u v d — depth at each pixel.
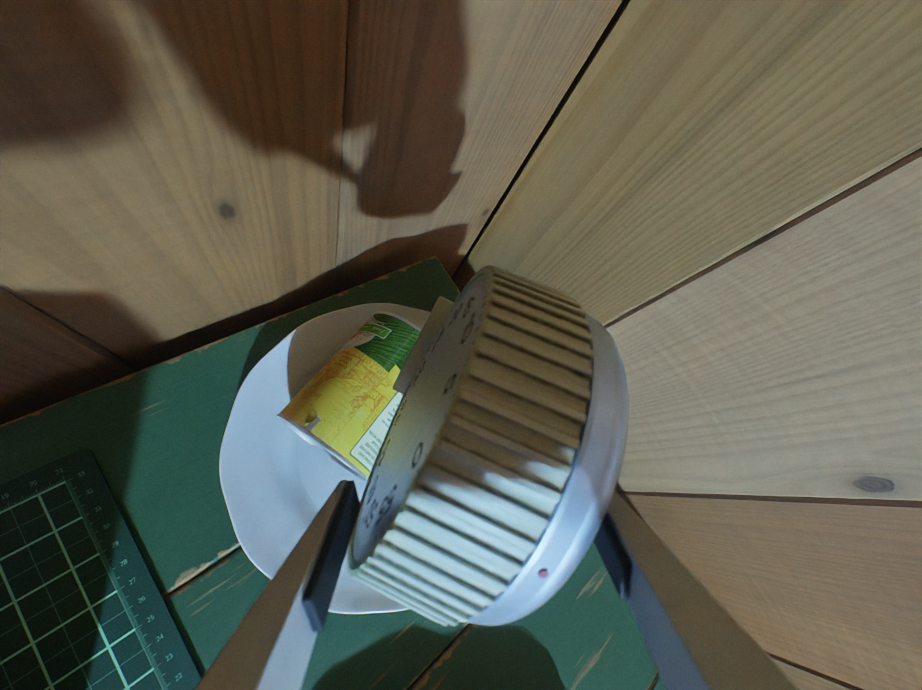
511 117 0.284
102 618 0.208
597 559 0.330
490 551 0.065
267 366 0.270
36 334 0.206
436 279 0.376
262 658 0.055
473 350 0.070
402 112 0.217
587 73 0.281
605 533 0.073
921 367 0.210
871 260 0.206
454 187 0.329
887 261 0.202
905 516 0.248
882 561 0.271
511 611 0.073
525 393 0.067
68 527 0.216
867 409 0.238
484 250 0.478
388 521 0.073
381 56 0.178
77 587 0.209
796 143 0.209
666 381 0.349
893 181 0.188
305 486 0.262
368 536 0.085
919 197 0.183
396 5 0.161
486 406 0.065
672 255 0.291
